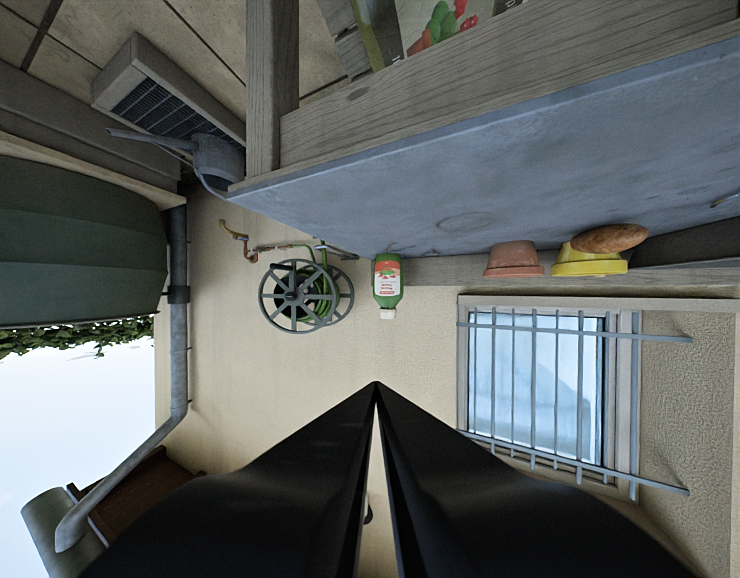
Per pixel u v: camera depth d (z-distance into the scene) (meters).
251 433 1.024
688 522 0.488
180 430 1.305
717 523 0.438
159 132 0.738
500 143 0.125
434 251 0.462
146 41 0.515
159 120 0.689
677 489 0.493
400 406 0.055
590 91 0.094
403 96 0.156
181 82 0.586
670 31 0.101
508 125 0.111
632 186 0.178
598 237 0.269
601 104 0.098
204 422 1.193
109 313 0.770
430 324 0.661
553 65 0.119
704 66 0.082
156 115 0.666
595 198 0.202
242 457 1.054
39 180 0.638
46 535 0.864
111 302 0.769
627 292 0.476
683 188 0.181
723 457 0.430
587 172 0.156
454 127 0.118
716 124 0.110
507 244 0.388
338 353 0.807
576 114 0.104
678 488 0.493
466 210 0.233
